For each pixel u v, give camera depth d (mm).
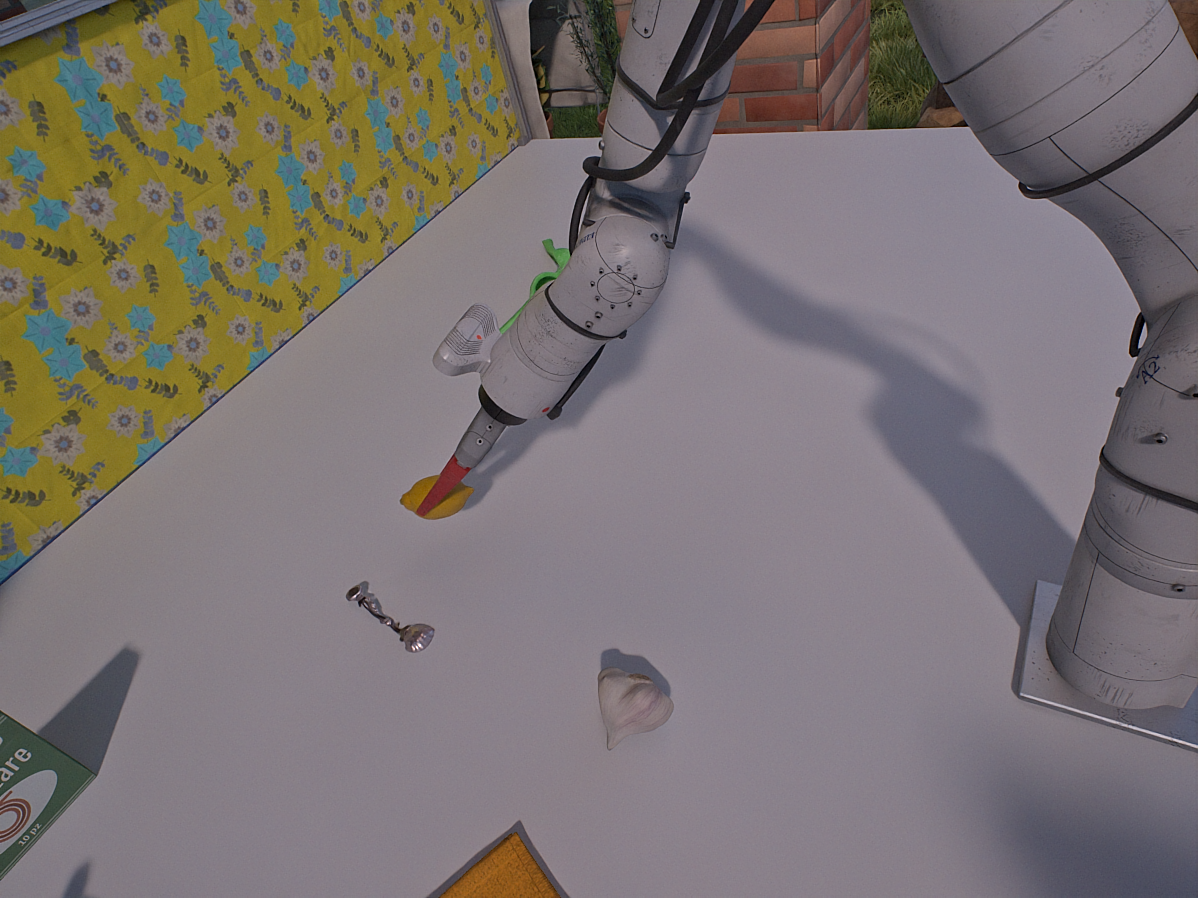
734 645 693
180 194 1119
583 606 764
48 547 1045
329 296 1385
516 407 639
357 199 1401
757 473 842
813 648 673
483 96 1644
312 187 1313
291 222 1289
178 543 986
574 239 576
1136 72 341
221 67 1138
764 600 721
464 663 747
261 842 659
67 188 992
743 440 886
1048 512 720
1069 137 361
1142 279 437
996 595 670
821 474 820
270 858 646
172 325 1144
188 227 1138
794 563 744
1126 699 561
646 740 646
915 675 634
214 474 1082
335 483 1003
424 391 1114
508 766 658
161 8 1051
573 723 673
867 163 1317
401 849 626
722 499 826
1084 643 553
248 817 679
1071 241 1021
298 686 773
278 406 1177
